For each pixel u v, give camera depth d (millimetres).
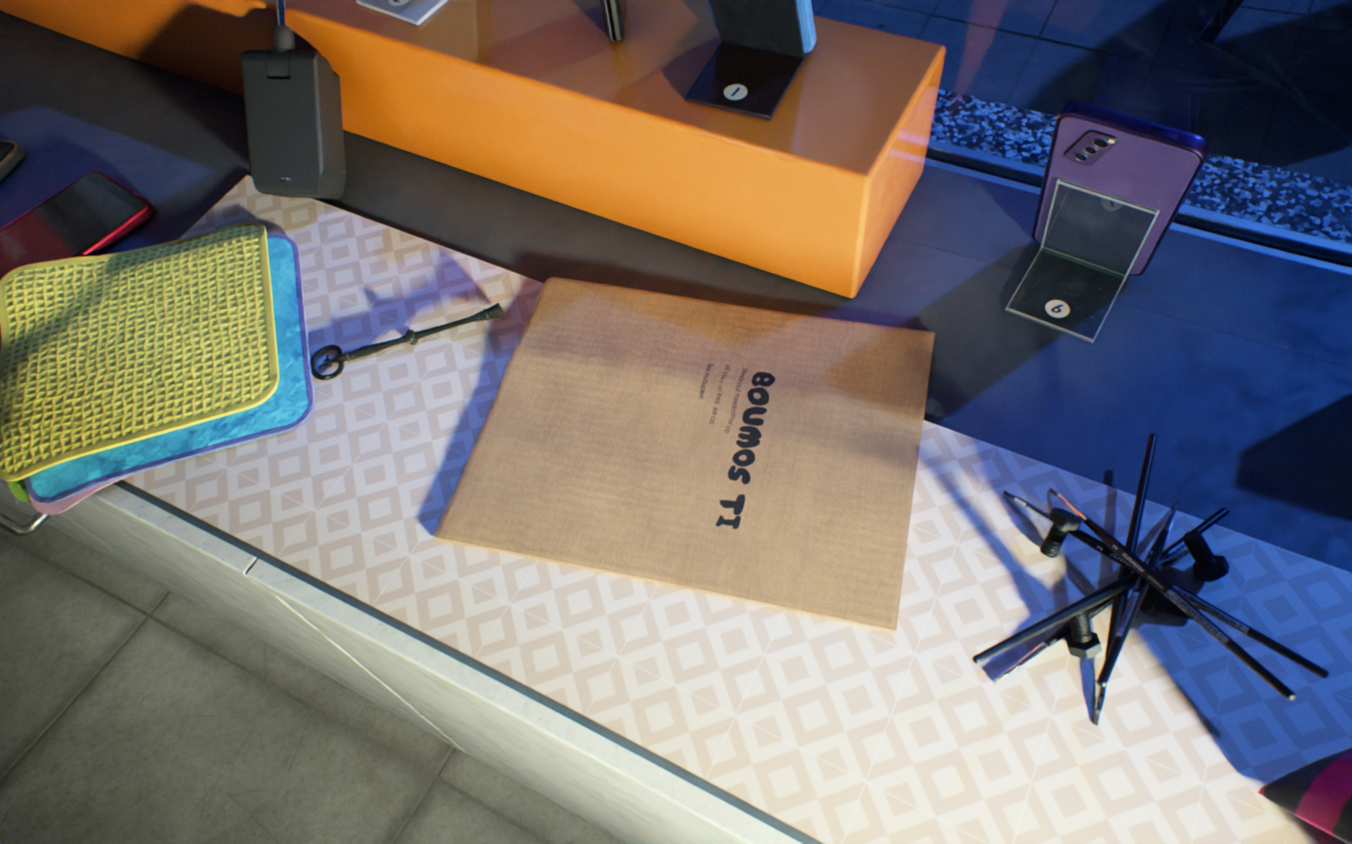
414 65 653
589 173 656
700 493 548
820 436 564
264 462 589
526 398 597
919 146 639
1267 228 644
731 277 651
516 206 705
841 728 473
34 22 870
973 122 763
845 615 501
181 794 1037
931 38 1663
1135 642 486
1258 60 1561
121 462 590
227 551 560
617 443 573
